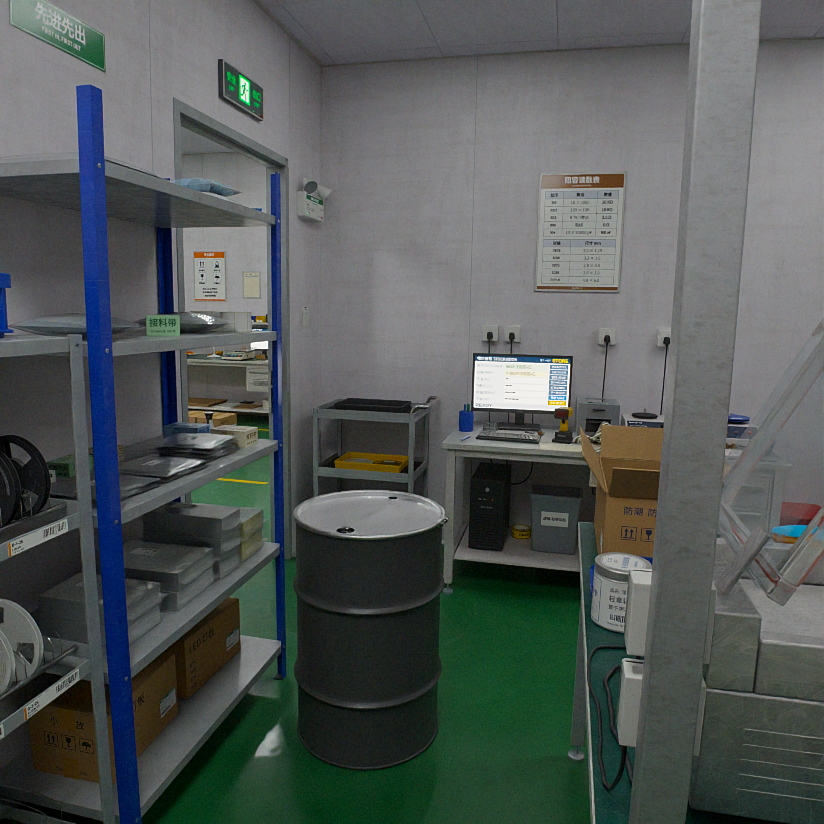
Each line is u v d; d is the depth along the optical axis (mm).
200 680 2075
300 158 3389
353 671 1870
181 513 2025
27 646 1441
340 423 3811
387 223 3629
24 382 1715
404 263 3640
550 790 1844
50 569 1839
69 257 1849
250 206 7797
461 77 3426
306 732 1998
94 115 1288
